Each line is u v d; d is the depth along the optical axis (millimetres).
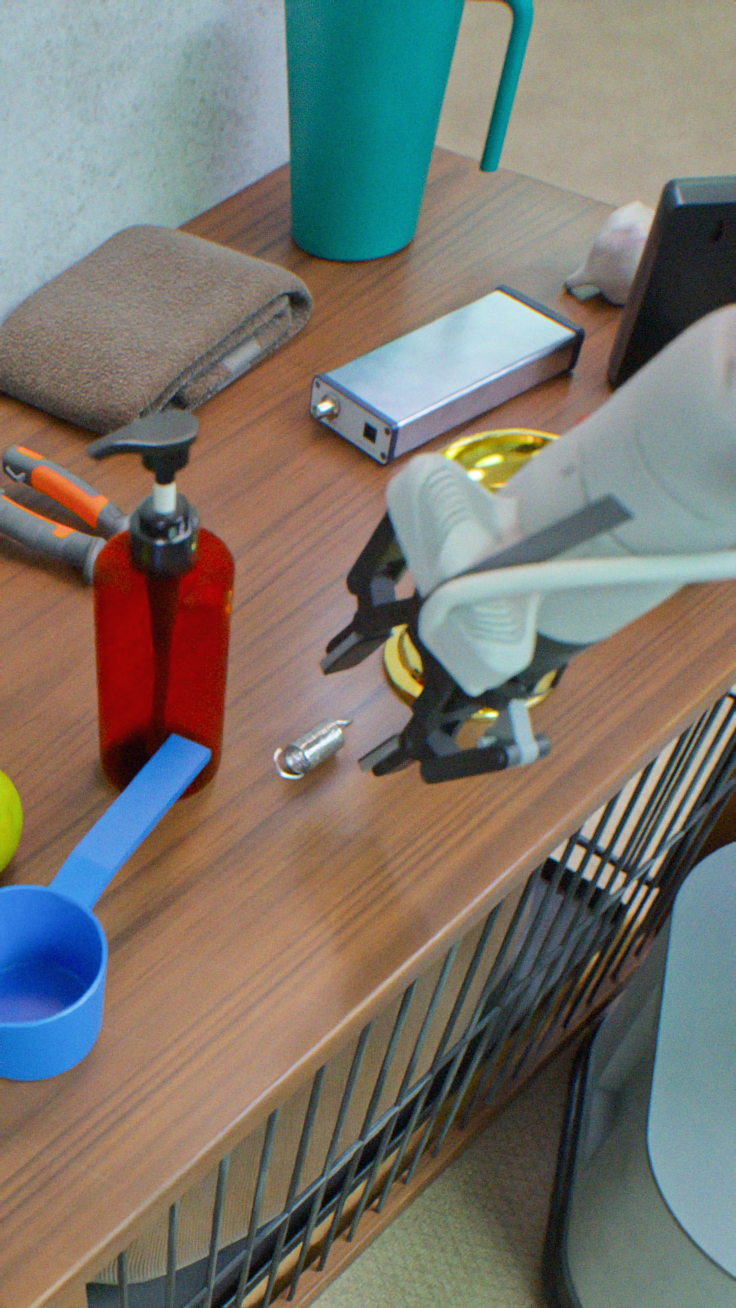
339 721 696
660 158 2344
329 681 741
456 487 479
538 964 1004
